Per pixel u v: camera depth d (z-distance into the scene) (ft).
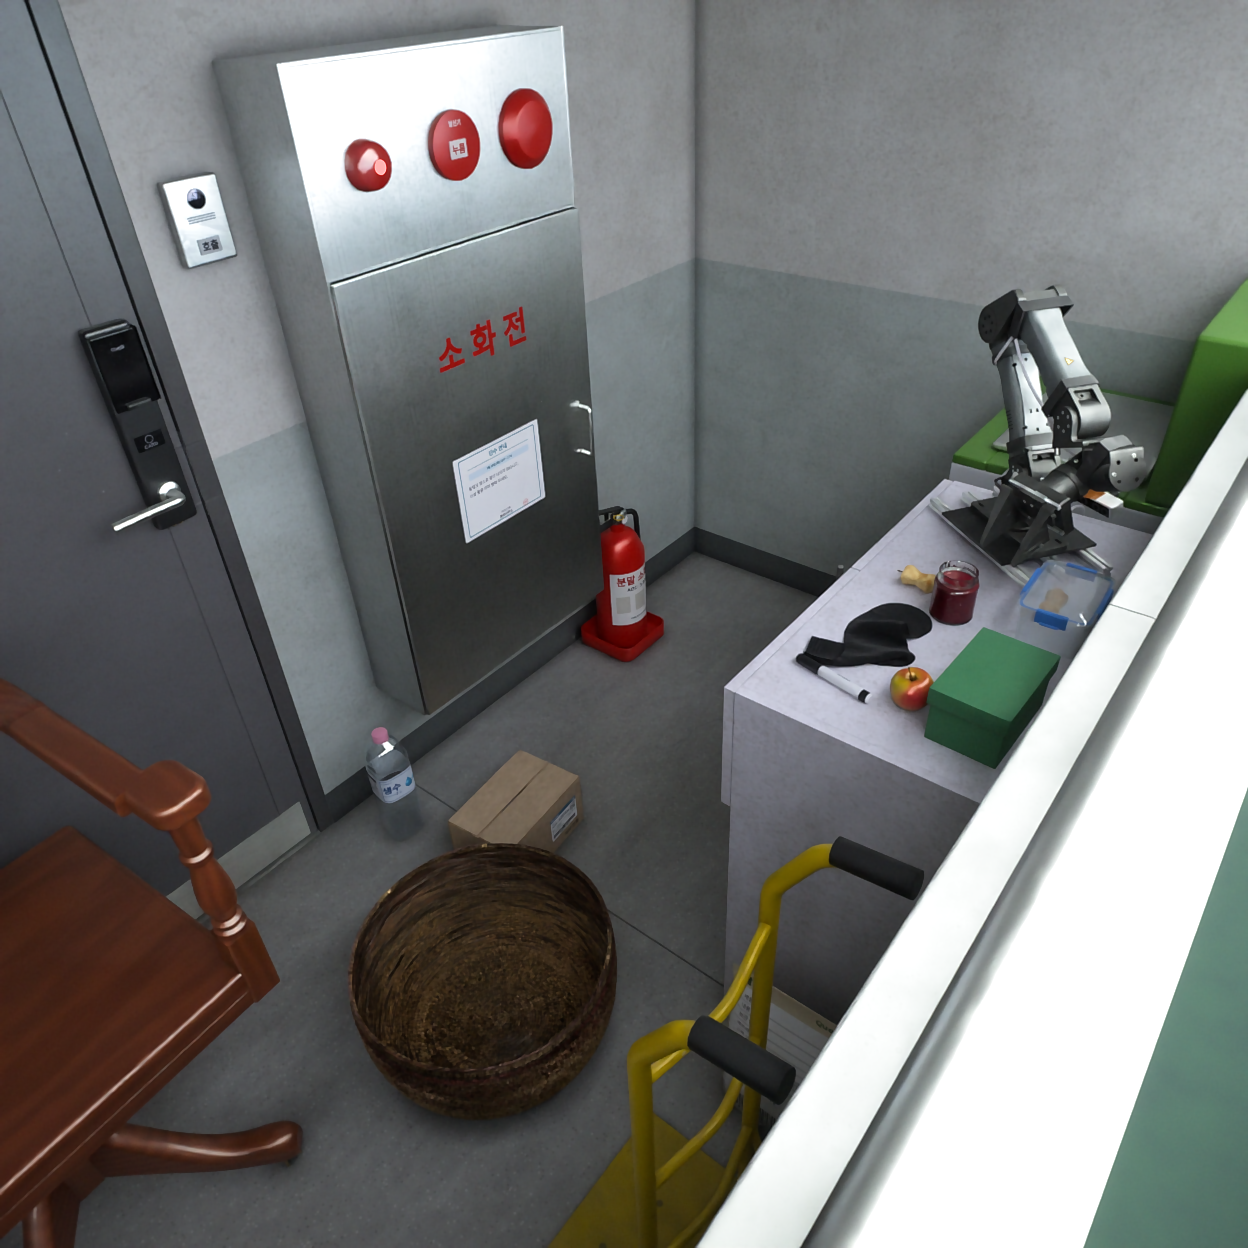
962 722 3.996
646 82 7.507
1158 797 2.531
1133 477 4.463
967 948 2.183
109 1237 5.203
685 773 7.908
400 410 5.895
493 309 6.217
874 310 7.961
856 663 4.584
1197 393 5.110
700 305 9.057
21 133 4.375
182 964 4.523
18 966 4.551
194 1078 5.924
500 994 6.288
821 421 8.836
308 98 4.779
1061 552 5.214
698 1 7.615
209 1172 5.461
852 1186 1.329
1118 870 2.343
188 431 5.503
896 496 8.720
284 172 4.977
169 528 5.635
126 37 4.564
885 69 6.978
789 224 8.066
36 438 4.880
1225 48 5.710
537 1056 5.117
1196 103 5.926
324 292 5.282
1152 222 6.388
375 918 5.999
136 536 5.489
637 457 9.223
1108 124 6.273
